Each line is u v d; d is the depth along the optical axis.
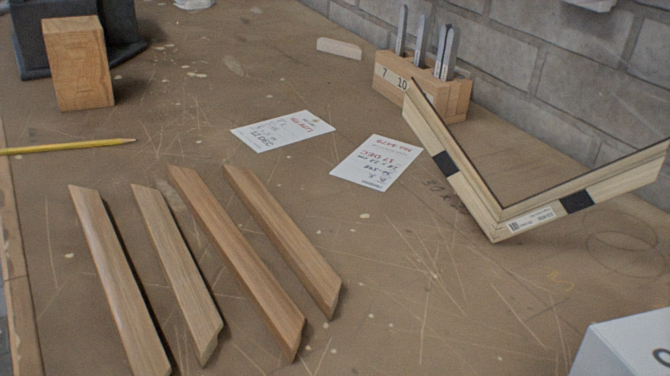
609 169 0.486
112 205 0.591
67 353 0.428
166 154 0.685
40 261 0.514
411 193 0.636
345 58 0.993
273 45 1.033
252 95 0.842
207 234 0.549
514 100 0.799
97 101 0.777
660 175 0.634
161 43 1.016
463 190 0.552
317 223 0.581
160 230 0.534
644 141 0.642
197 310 0.449
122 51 0.939
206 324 0.437
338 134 0.749
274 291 0.471
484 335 0.462
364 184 0.645
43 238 0.541
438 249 0.554
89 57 0.744
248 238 0.555
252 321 0.464
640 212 0.624
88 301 0.474
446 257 0.544
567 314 0.486
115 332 0.447
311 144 0.723
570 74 0.708
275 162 0.680
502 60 0.802
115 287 0.467
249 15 1.184
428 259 0.540
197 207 0.568
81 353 0.429
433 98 0.757
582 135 0.713
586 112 0.700
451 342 0.454
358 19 1.106
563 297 0.504
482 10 0.815
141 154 0.682
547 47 0.730
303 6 1.260
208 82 0.876
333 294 0.471
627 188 0.476
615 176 0.476
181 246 0.515
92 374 0.413
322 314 0.474
